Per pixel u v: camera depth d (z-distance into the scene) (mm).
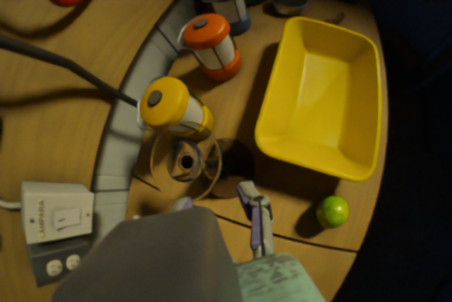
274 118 262
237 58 299
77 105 181
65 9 97
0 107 65
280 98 266
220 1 249
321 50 290
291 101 288
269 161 293
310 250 249
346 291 826
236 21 314
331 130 272
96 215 311
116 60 224
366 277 807
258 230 65
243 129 312
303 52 301
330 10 311
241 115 317
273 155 234
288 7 304
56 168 162
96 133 232
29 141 113
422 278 599
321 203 233
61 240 155
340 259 230
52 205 129
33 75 97
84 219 185
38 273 88
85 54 163
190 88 354
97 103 218
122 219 407
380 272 778
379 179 238
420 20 430
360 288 797
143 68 362
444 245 587
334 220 204
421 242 704
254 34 343
